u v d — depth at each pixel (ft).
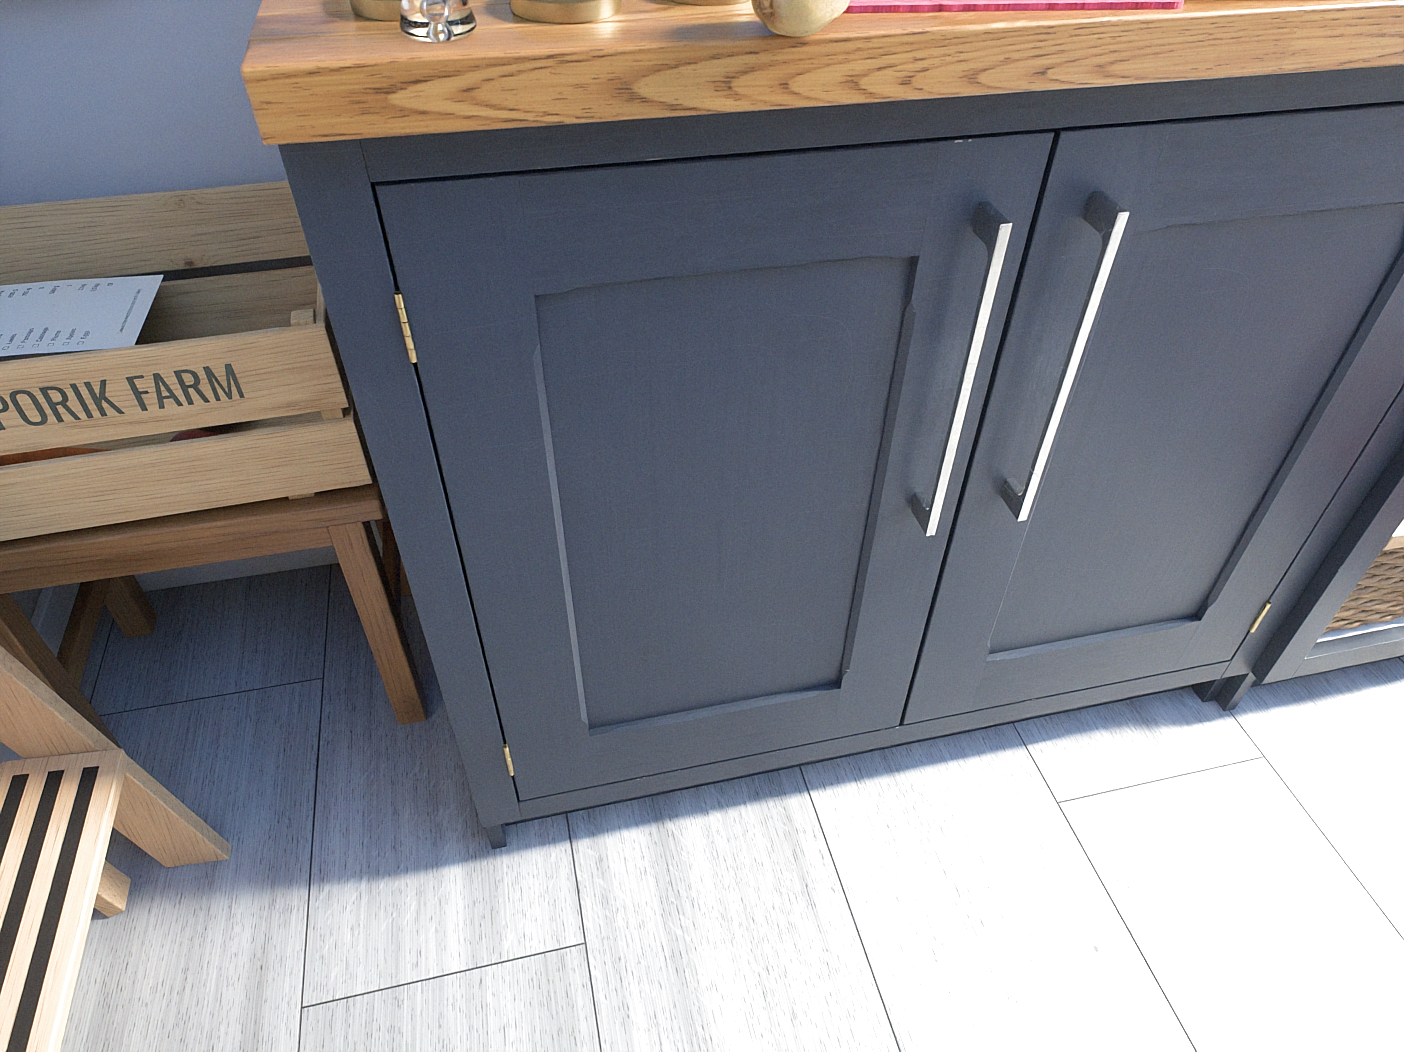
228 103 3.388
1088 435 2.877
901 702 3.602
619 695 3.207
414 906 3.595
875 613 3.183
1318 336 2.820
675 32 1.726
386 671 3.917
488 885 3.660
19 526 2.943
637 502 2.629
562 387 2.314
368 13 1.745
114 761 3.104
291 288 3.737
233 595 4.716
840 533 2.914
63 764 3.071
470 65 1.633
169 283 3.604
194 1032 3.262
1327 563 3.620
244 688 4.309
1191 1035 3.315
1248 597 3.678
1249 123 2.230
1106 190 2.263
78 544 3.031
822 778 4.028
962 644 3.432
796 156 2.022
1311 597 3.721
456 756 4.072
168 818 3.455
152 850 3.561
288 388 2.874
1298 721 4.286
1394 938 3.576
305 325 2.777
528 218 1.976
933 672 3.513
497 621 2.778
